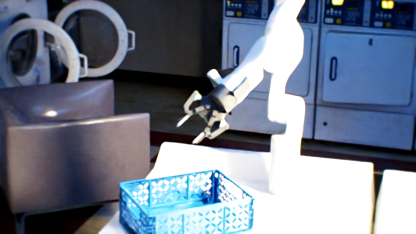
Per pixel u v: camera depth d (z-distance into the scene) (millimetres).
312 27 5258
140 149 3792
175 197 2395
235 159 2697
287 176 2487
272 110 2443
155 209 2371
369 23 5143
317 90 5377
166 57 6882
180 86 6911
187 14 6707
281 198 2503
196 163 2723
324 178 2621
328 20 5214
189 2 6670
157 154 5264
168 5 6735
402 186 2520
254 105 5544
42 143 3586
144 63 6961
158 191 2363
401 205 2441
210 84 6828
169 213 2104
